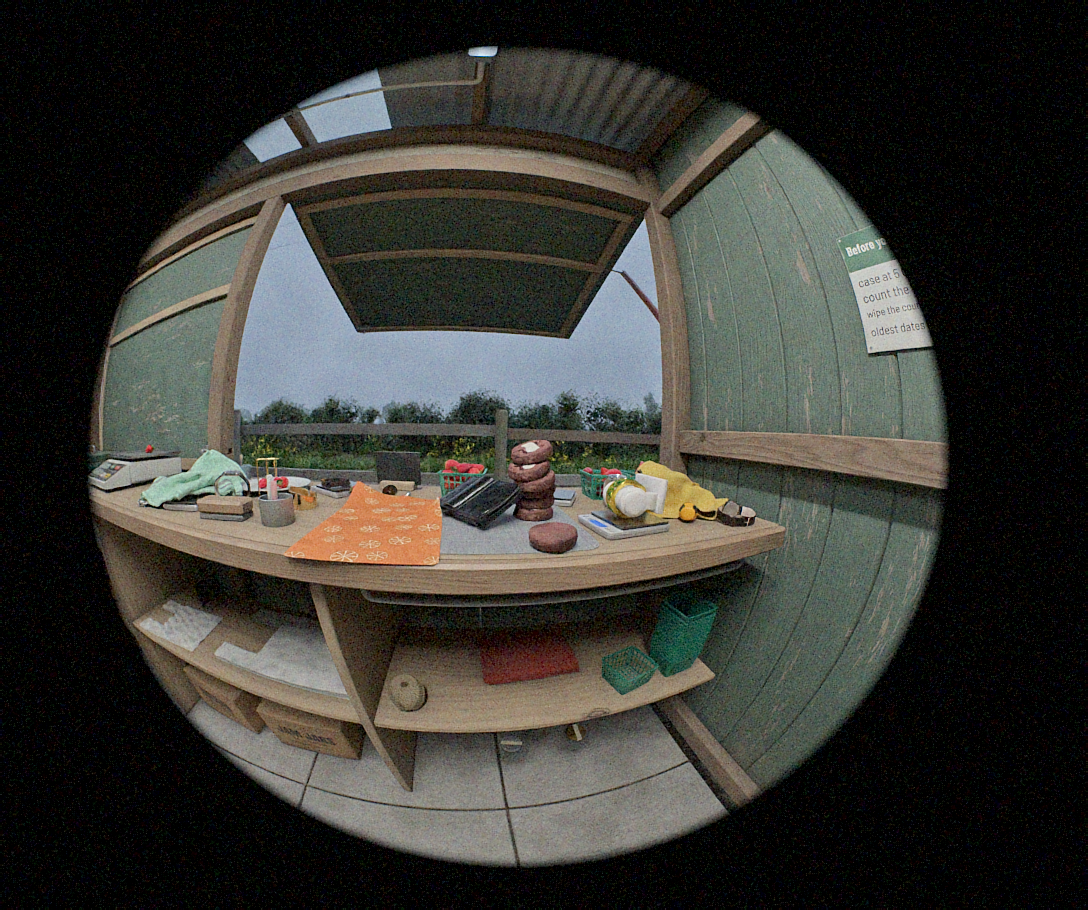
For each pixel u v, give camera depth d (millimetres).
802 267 347
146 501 270
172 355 594
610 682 544
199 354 630
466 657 643
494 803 401
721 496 690
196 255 545
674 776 425
